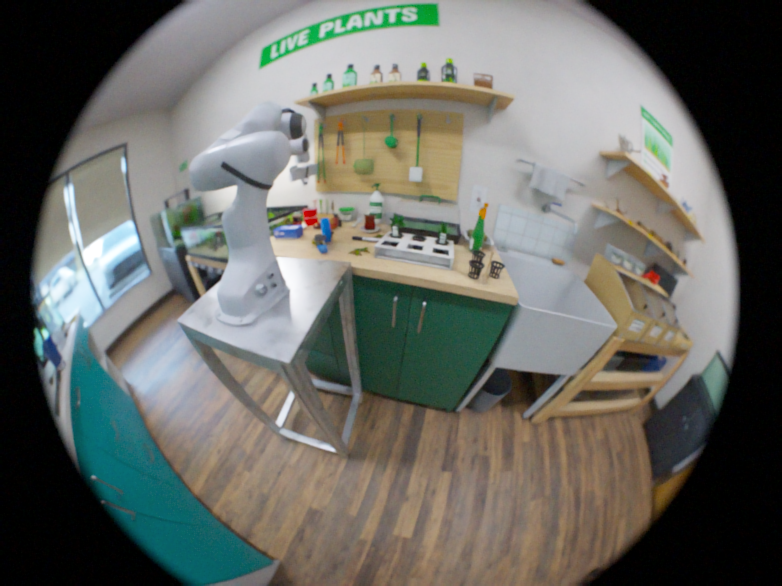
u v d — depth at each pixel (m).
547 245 0.914
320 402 0.456
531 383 1.181
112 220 0.706
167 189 1.402
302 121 0.464
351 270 0.643
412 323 0.729
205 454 0.622
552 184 0.687
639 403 0.579
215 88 0.727
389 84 0.572
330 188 1.114
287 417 0.895
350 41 0.528
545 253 0.942
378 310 0.742
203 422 0.790
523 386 1.171
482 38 0.367
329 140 0.942
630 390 0.708
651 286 0.431
